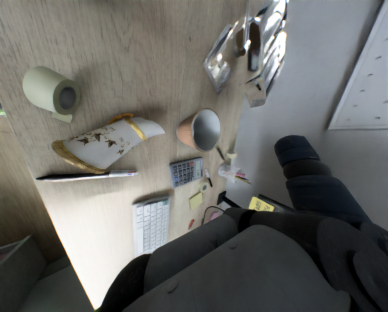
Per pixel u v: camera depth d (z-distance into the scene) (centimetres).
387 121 18.8
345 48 23.1
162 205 27.5
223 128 39.6
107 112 16.0
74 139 11.5
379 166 20.7
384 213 20.5
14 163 44.8
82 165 11.3
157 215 26.5
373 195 21.5
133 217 23.3
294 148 5.0
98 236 20.2
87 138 11.9
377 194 21.1
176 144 26.9
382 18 18.2
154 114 21.0
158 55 18.4
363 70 20.4
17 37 9.7
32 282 51.8
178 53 20.7
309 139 29.6
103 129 13.2
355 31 21.8
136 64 16.7
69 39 11.8
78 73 13.0
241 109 45.0
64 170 14.6
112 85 15.5
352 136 23.3
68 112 12.5
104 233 20.8
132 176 21.5
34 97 9.1
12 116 10.7
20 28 9.7
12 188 46.2
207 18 22.6
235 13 27.6
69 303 49.0
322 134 27.3
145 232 25.7
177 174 28.3
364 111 20.7
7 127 41.4
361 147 22.4
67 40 11.7
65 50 11.8
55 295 50.8
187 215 39.8
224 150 44.9
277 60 26.9
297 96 31.1
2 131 40.9
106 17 13.1
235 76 24.1
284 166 5.3
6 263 42.6
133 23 15.0
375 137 20.9
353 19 21.9
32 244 53.8
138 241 25.2
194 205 39.5
